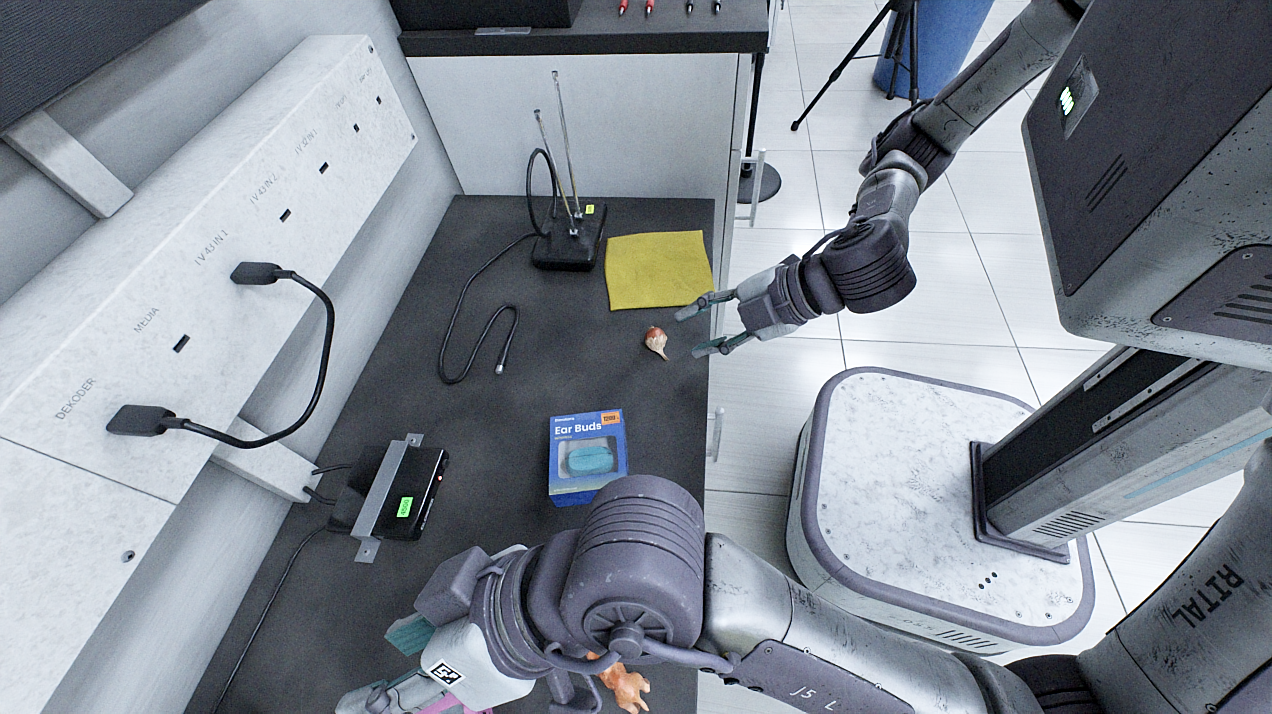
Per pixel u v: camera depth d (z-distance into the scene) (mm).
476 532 540
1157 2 320
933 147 634
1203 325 307
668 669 456
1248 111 235
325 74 500
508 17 698
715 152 817
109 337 326
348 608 502
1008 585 738
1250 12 245
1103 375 583
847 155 1826
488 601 266
